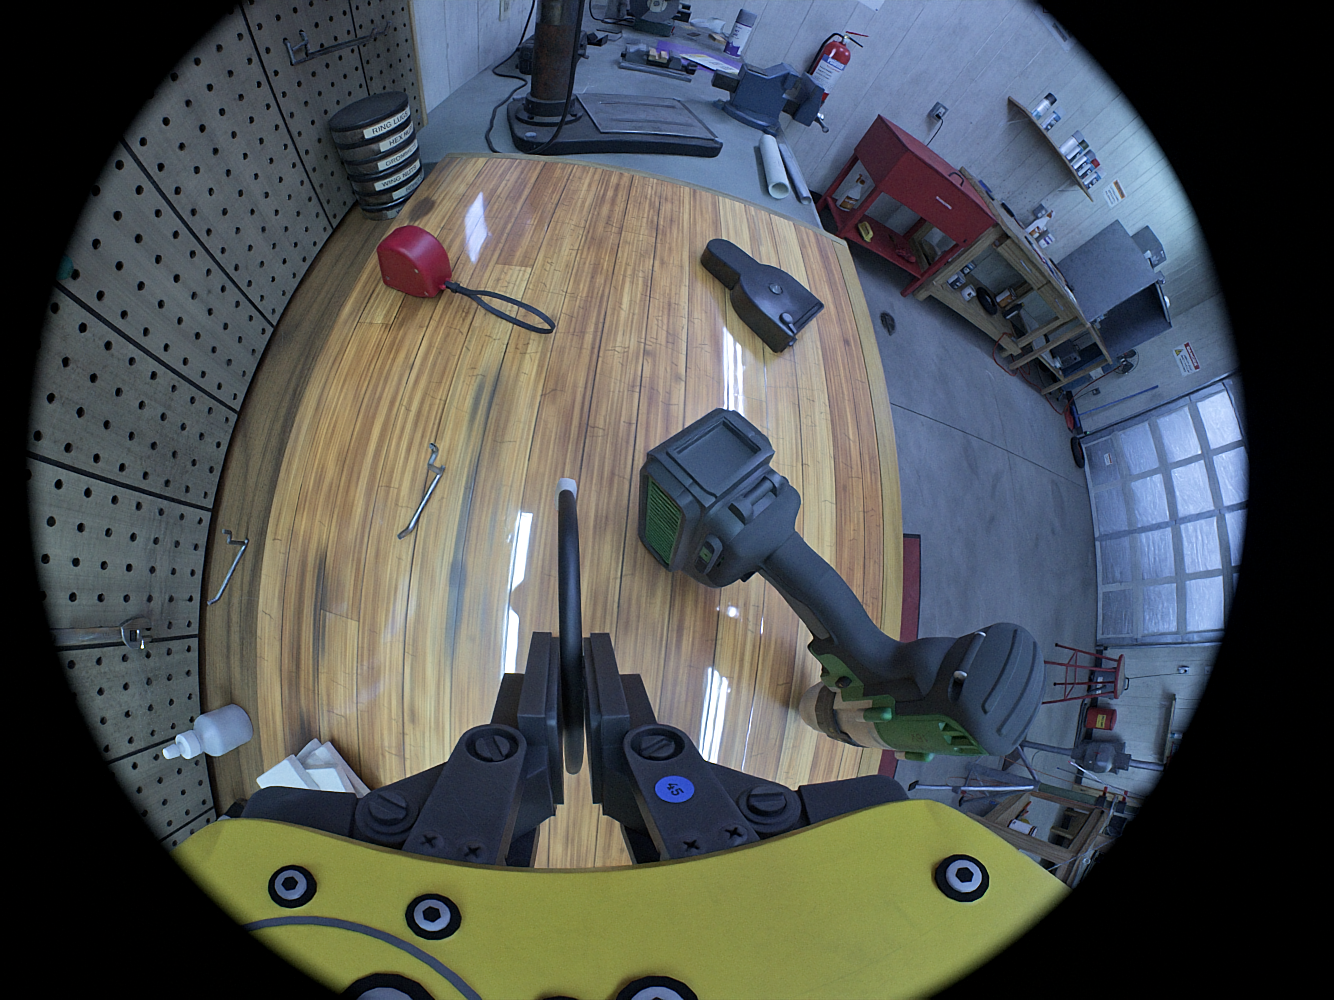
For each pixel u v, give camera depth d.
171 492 0.156
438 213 0.319
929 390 1.750
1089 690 1.590
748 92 0.499
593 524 0.270
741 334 0.345
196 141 0.083
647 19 0.675
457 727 0.207
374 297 0.280
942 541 1.485
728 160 0.485
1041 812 1.146
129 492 0.110
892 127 1.096
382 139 0.242
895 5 0.612
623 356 0.311
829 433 0.336
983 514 1.624
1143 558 1.486
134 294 0.089
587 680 0.073
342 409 0.249
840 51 0.906
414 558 0.235
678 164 0.450
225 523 0.221
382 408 0.257
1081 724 1.483
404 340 0.275
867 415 0.355
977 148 1.156
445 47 0.336
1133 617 1.442
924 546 1.448
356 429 0.248
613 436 0.290
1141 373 1.619
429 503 0.248
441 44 0.322
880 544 0.317
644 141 0.420
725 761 0.236
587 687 0.070
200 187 0.110
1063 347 1.958
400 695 0.204
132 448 0.112
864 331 0.395
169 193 0.085
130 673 0.084
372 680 0.202
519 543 0.255
